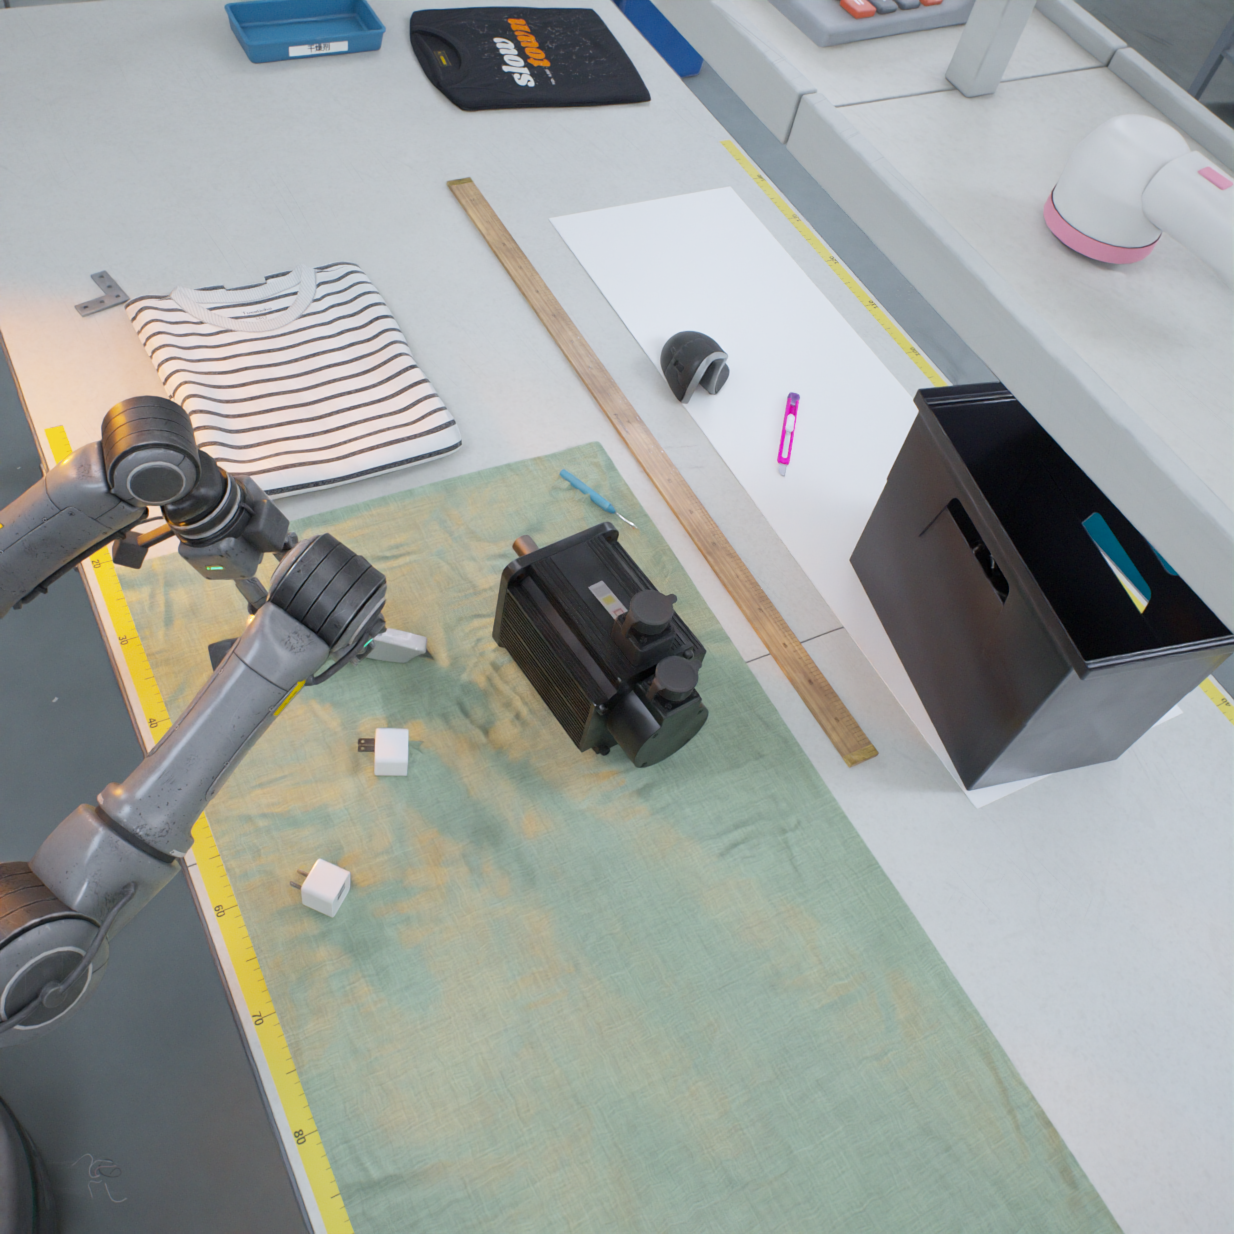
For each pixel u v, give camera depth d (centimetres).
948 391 119.7
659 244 166.4
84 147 158.7
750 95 71.1
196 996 179.7
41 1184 151.9
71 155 157.3
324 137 168.7
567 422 143.1
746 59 70.4
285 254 152.7
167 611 118.3
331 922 102.6
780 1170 96.6
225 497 96.0
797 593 133.2
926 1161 98.9
